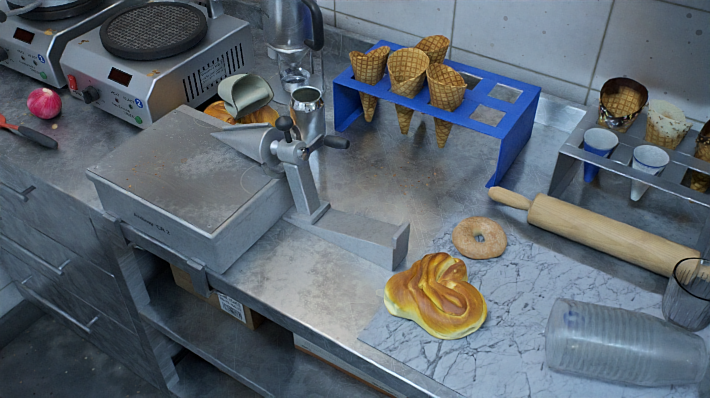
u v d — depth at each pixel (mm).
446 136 1221
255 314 1376
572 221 1051
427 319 928
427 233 1100
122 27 1335
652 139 1082
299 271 1040
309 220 1081
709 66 1108
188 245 1036
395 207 1147
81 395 1882
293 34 1274
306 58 1518
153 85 1225
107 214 1123
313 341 978
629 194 1166
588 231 1040
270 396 1298
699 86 1138
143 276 1491
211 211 1011
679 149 1072
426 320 930
